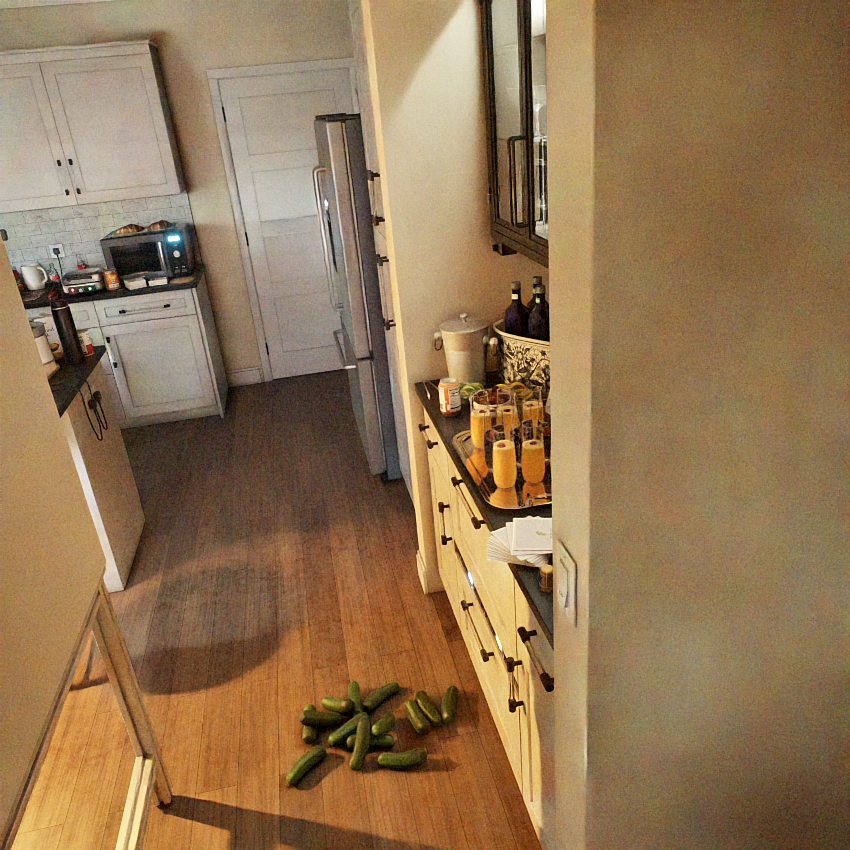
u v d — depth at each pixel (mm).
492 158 2255
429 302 2453
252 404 5017
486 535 1898
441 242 2380
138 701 1967
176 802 2141
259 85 4641
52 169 4297
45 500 1513
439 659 2590
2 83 4080
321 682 2536
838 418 978
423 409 2606
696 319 875
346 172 3143
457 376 2426
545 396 2333
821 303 901
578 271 859
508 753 2041
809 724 1224
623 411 907
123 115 4258
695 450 952
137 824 1829
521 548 1531
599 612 1032
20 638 1307
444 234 2371
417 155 2257
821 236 864
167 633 2851
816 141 815
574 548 1035
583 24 743
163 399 4711
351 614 2860
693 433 941
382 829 2004
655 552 1008
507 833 1962
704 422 937
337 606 2913
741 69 767
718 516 1005
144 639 2830
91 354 3212
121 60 4142
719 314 879
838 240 871
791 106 794
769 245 855
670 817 1251
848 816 1354
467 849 1930
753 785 1261
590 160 778
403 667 2569
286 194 4945
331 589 3019
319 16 4552
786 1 749
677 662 1103
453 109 2225
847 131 818
